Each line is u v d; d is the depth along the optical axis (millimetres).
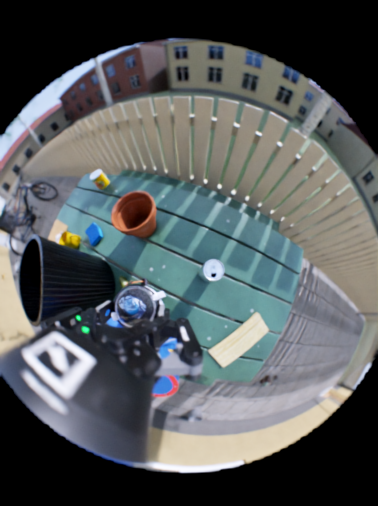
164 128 530
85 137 620
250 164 575
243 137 423
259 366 351
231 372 358
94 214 532
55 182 1741
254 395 774
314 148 209
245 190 807
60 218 555
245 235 475
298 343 905
